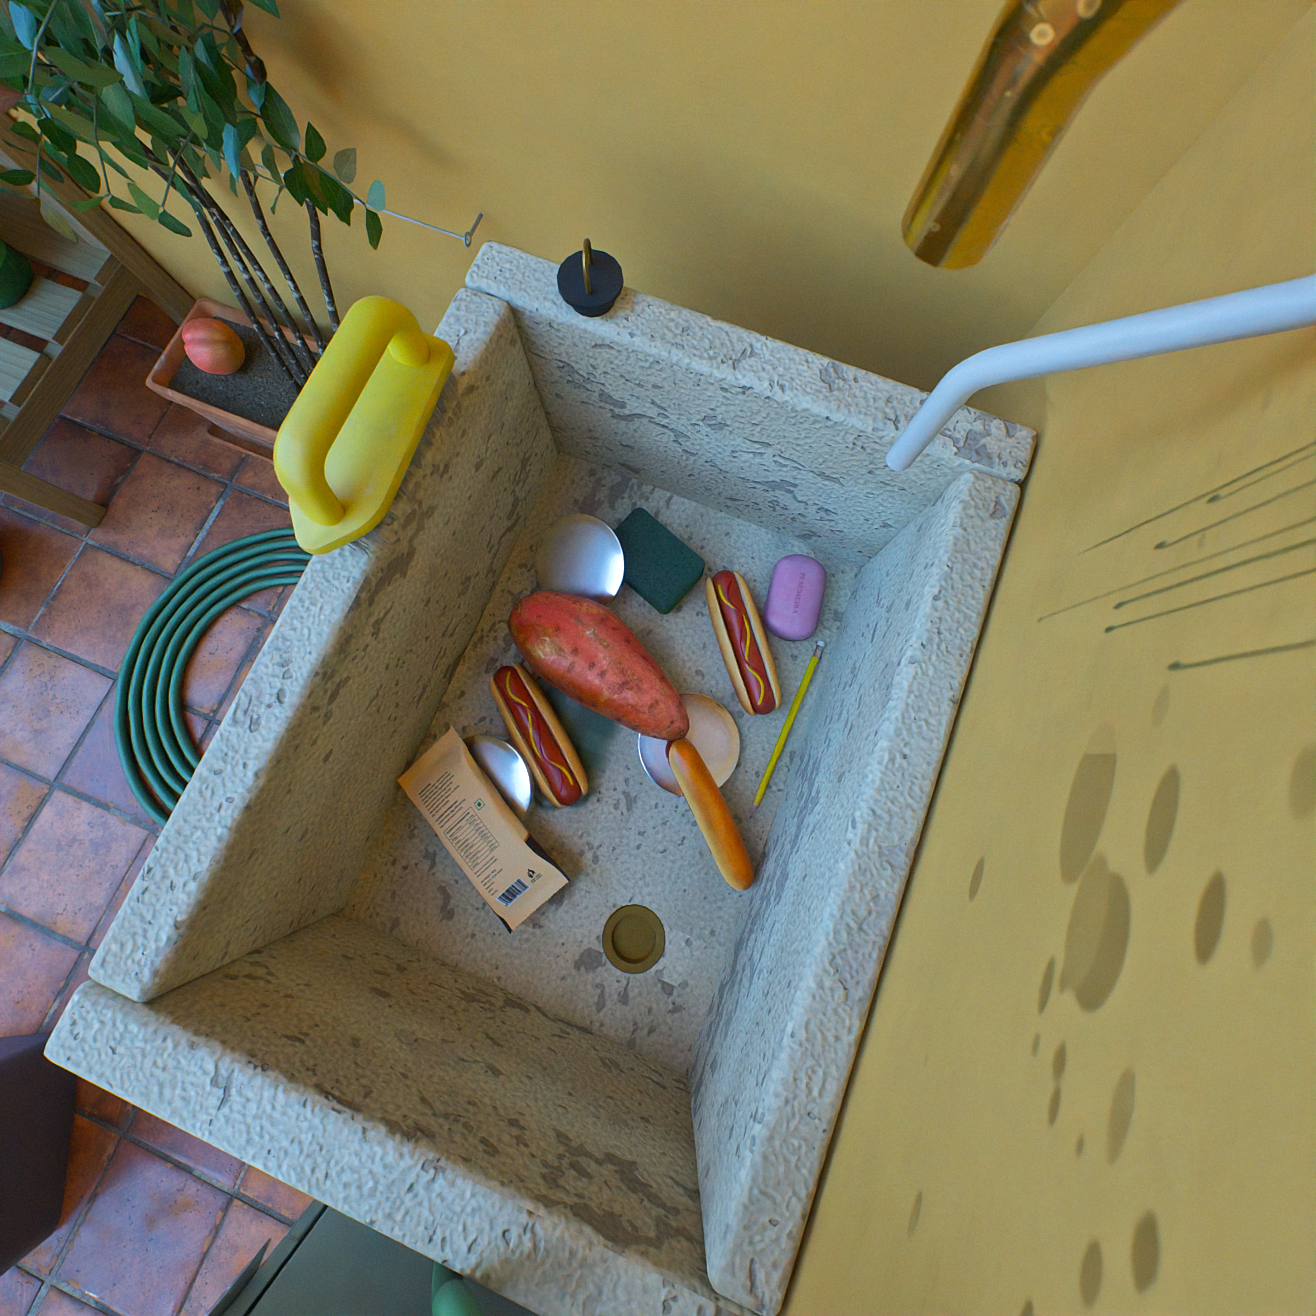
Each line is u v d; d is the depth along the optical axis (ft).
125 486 3.631
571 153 1.691
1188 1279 0.458
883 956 1.075
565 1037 1.571
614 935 1.741
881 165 1.399
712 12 1.251
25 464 3.669
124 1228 2.828
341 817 1.511
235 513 3.589
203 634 3.432
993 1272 0.627
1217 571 0.692
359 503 1.130
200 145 1.946
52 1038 1.051
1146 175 1.219
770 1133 1.011
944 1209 0.726
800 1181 0.995
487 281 1.372
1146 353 0.715
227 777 1.141
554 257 2.101
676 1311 0.959
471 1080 1.246
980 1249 0.654
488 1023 1.484
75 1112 2.934
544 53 1.463
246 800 1.138
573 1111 1.285
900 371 1.964
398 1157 1.008
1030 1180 0.626
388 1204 0.993
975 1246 0.662
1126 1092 0.562
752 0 1.206
